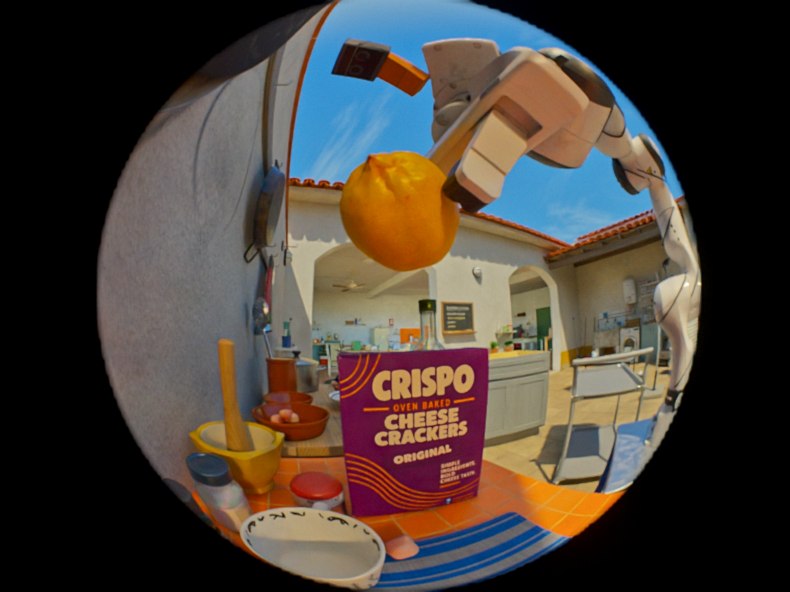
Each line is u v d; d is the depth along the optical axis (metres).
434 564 0.104
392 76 0.154
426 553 0.127
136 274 0.132
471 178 0.079
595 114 0.127
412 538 0.160
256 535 0.080
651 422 0.276
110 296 0.078
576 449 1.264
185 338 0.269
